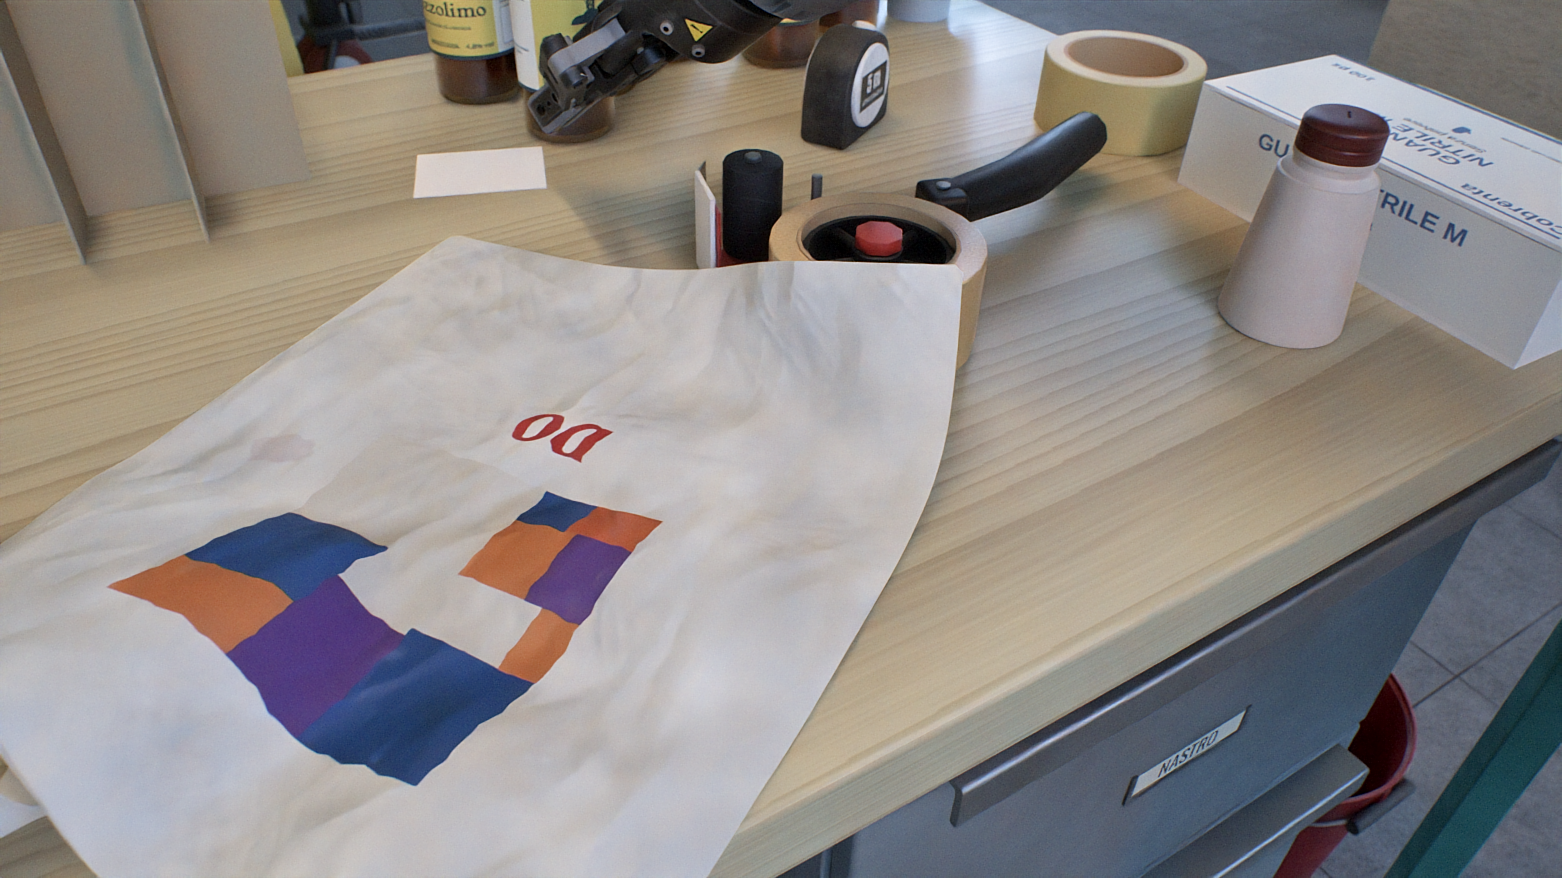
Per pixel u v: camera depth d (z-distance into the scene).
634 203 0.655
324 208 0.642
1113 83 0.698
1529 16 2.205
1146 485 0.463
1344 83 0.660
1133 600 0.411
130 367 0.513
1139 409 0.505
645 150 0.714
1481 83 2.325
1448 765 1.362
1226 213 0.663
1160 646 0.427
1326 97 0.641
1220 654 0.465
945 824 0.475
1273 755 0.693
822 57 0.697
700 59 0.531
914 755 0.365
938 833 0.476
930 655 0.388
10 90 0.577
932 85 0.815
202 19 0.597
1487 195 0.543
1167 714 0.547
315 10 2.750
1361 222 0.513
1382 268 0.586
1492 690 1.457
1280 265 0.530
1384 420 0.503
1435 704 1.437
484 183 0.669
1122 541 0.436
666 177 0.683
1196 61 0.732
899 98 0.794
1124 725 0.450
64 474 0.453
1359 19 3.710
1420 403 0.514
